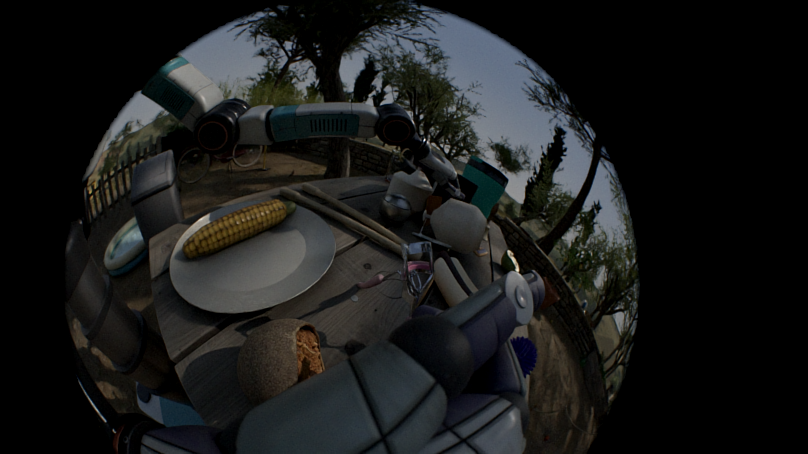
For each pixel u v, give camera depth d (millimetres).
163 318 130
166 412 295
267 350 89
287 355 90
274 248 245
